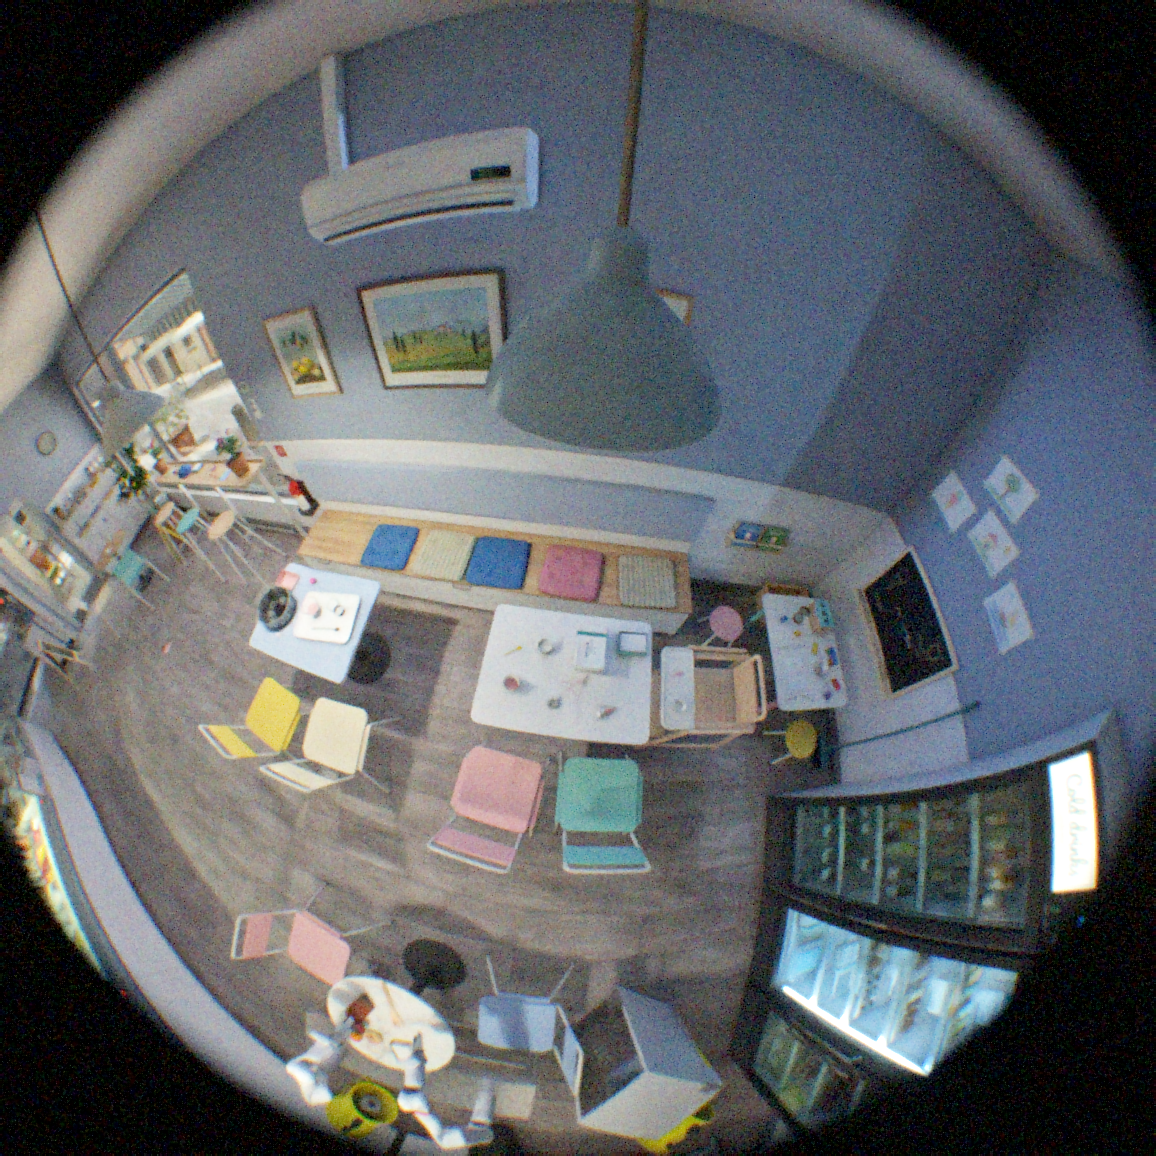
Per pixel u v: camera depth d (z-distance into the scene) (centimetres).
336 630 148.7
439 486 200.2
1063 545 39.9
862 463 144.4
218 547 258.9
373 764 169.2
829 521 184.4
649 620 216.4
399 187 61.7
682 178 66.8
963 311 59.5
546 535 230.7
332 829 136.9
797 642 181.8
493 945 106.4
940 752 89.1
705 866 139.8
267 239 75.2
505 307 115.4
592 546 226.8
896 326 82.9
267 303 102.9
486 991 83.1
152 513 250.1
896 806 75.0
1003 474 75.2
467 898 125.2
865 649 174.6
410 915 111.7
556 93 44.6
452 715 195.6
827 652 175.5
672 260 93.0
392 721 188.4
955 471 109.2
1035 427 50.6
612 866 143.1
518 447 176.2
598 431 29.0
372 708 191.7
